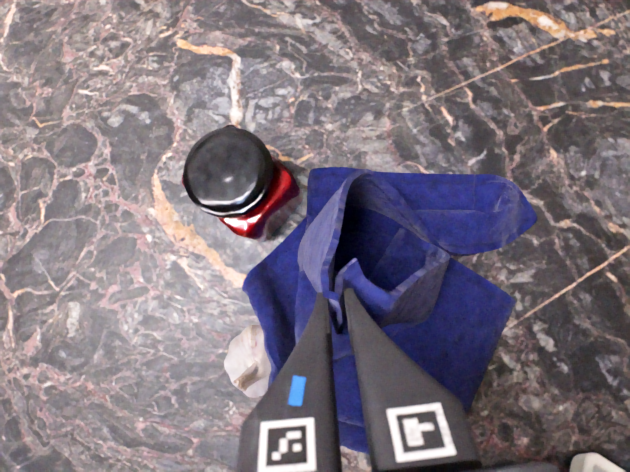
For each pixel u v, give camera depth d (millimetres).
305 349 163
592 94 351
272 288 345
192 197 280
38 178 401
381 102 371
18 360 384
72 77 409
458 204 350
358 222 342
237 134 279
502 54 364
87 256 387
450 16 372
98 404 371
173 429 361
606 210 340
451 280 326
